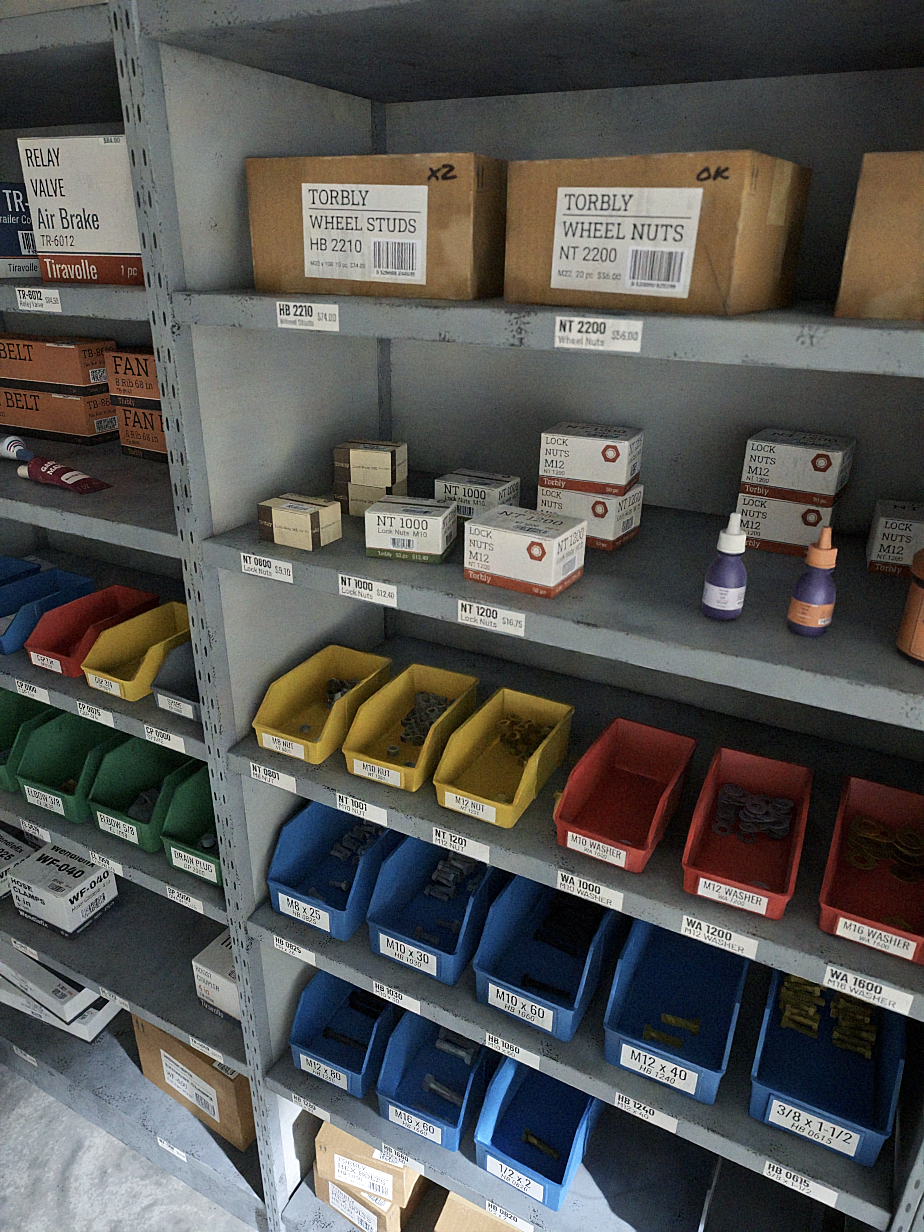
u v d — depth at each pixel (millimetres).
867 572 933
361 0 684
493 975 1073
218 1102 1613
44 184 999
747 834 969
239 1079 1562
